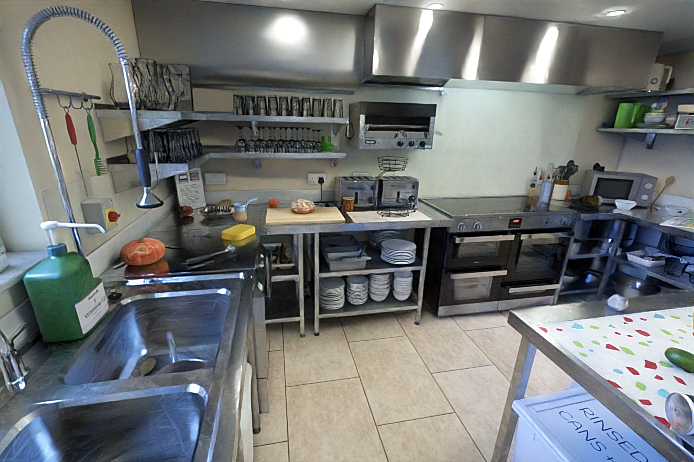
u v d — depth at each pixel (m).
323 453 1.576
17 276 0.928
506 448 1.327
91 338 1.019
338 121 2.213
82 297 0.994
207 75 2.077
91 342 1.010
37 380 0.843
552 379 2.072
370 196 2.525
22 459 0.723
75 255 1.010
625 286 2.668
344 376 2.057
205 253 1.622
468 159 2.885
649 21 2.101
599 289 2.825
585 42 2.231
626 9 1.900
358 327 2.554
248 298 1.221
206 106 2.335
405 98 2.598
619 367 0.910
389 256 2.428
